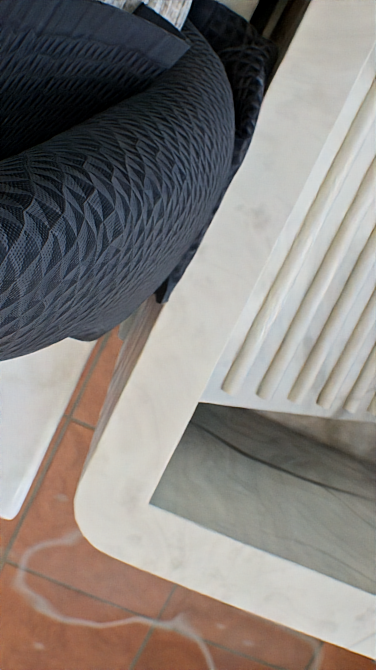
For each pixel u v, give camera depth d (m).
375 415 0.639
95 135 0.209
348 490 0.634
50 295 0.153
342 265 0.542
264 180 0.437
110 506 0.470
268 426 0.692
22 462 0.495
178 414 0.460
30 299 0.144
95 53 0.265
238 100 0.430
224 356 0.507
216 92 0.338
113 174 0.184
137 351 0.487
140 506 0.470
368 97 0.485
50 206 0.147
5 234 0.126
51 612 1.446
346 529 0.562
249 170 0.436
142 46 0.291
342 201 0.514
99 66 0.277
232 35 0.442
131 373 0.456
